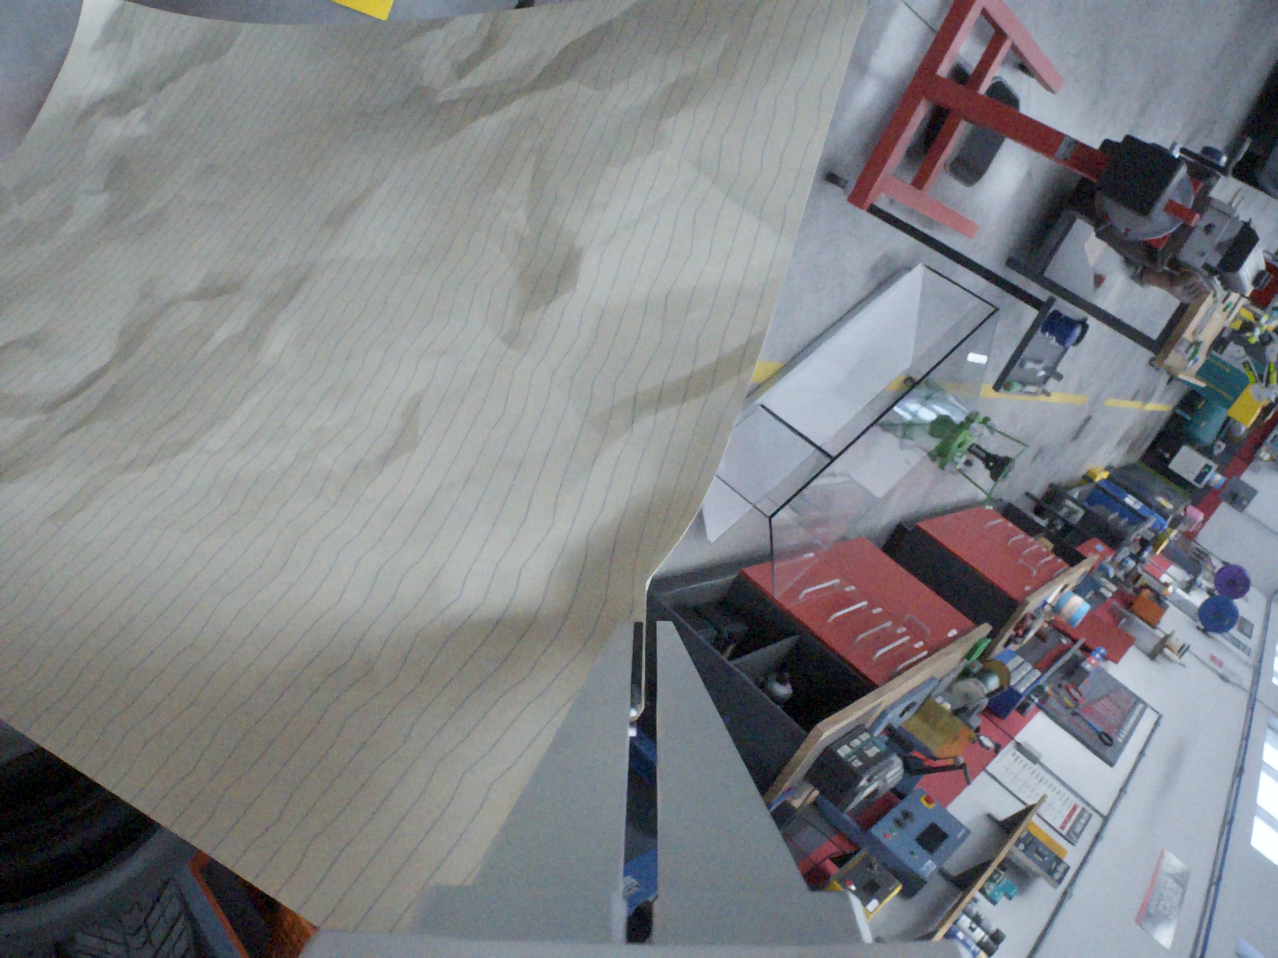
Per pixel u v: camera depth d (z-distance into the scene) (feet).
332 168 1.147
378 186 1.094
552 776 0.419
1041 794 15.036
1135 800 16.460
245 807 0.621
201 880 6.910
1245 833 17.306
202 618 0.757
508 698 0.661
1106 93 12.282
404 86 1.180
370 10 1.764
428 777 0.617
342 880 0.565
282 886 0.569
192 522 0.839
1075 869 13.566
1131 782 17.045
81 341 1.060
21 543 0.833
